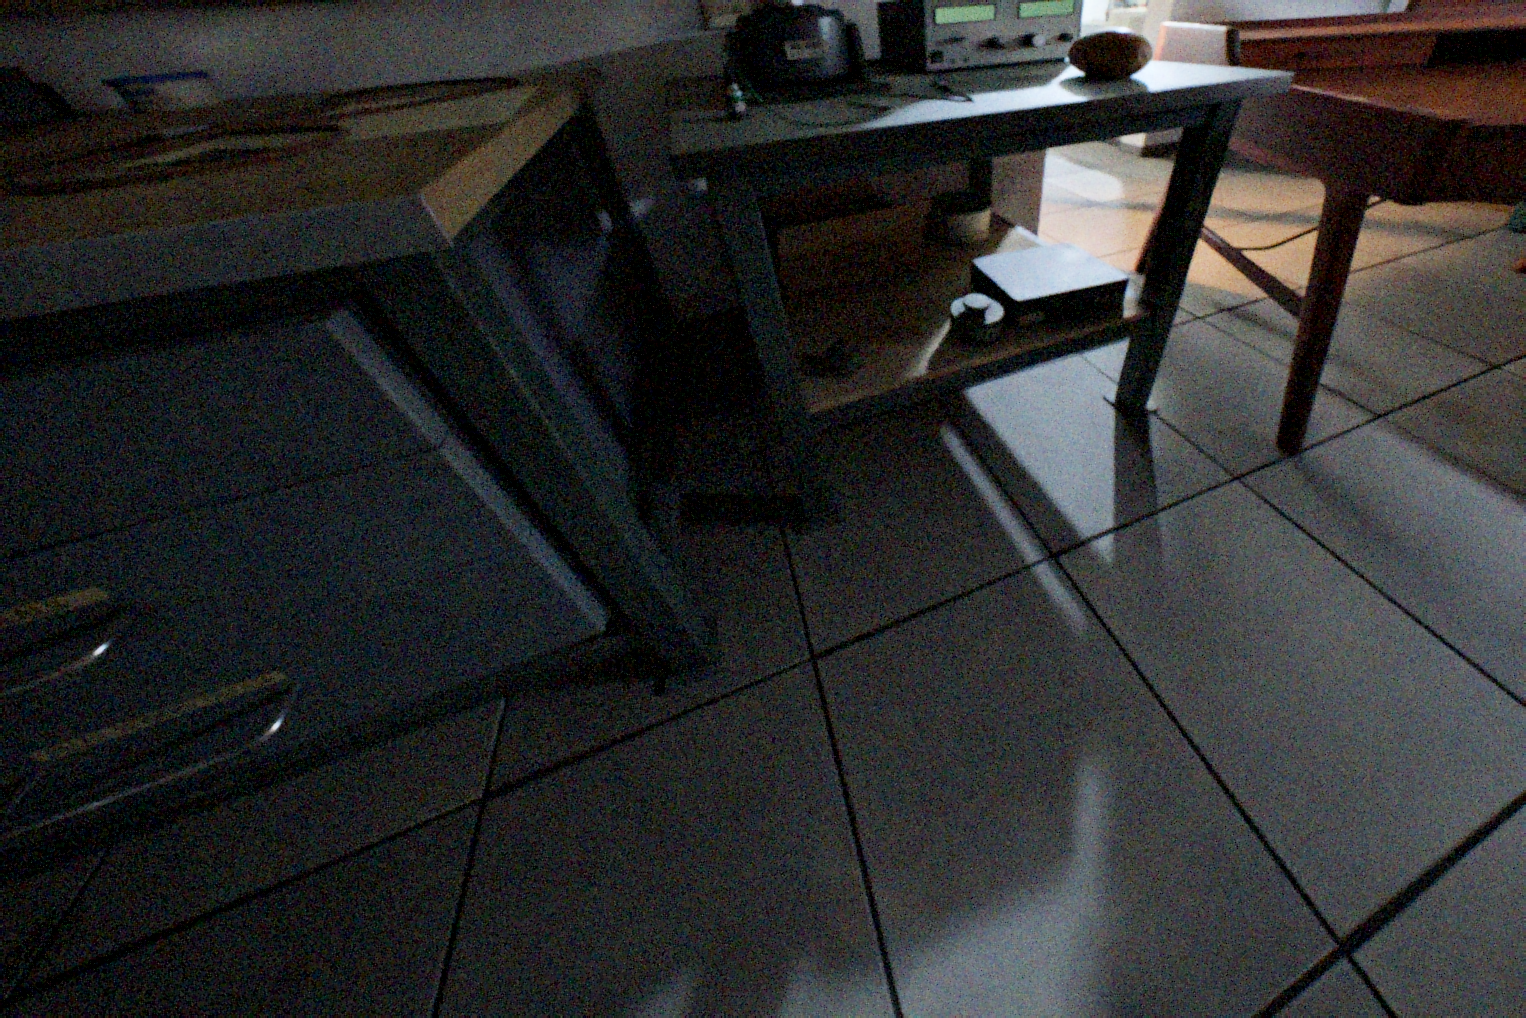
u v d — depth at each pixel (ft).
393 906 1.461
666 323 3.485
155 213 0.725
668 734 1.777
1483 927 1.320
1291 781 1.583
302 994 1.335
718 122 1.648
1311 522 2.337
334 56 2.512
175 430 0.869
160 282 0.687
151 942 1.430
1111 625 2.003
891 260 2.992
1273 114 2.483
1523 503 2.360
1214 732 1.698
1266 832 1.491
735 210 1.531
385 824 1.616
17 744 1.064
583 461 1.310
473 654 1.403
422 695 1.415
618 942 1.380
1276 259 4.588
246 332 0.851
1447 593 2.036
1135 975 1.287
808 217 3.387
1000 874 1.449
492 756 1.755
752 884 1.458
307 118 1.423
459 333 1.001
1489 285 4.008
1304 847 1.461
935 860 1.479
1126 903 1.390
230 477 0.940
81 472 0.852
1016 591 2.140
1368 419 2.863
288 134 1.305
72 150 1.194
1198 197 2.236
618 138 3.135
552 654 1.675
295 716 1.292
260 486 0.967
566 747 1.762
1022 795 1.590
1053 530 2.375
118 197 0.822
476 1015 1.290
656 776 1.680
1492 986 1.243
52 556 0.903
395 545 1.137
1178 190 2.276
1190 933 1.340
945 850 1.496
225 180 0.886
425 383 1.053
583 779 1.684
